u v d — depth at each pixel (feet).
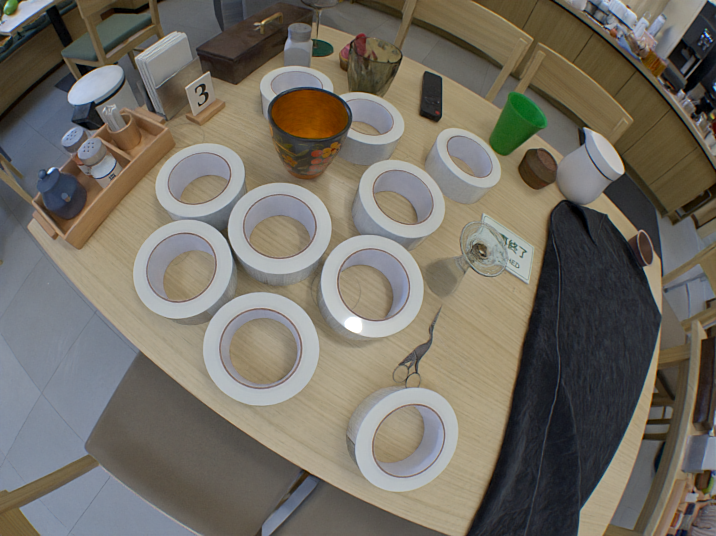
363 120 1.473
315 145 1.021
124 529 2.440
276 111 1.129
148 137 1.435
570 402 0.857
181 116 1.511
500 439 0.922
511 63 2.072
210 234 1.075
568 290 1.136
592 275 1.164
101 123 3.327
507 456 0.843
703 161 2.171
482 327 1.102
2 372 3.078
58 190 1.102
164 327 1.110
